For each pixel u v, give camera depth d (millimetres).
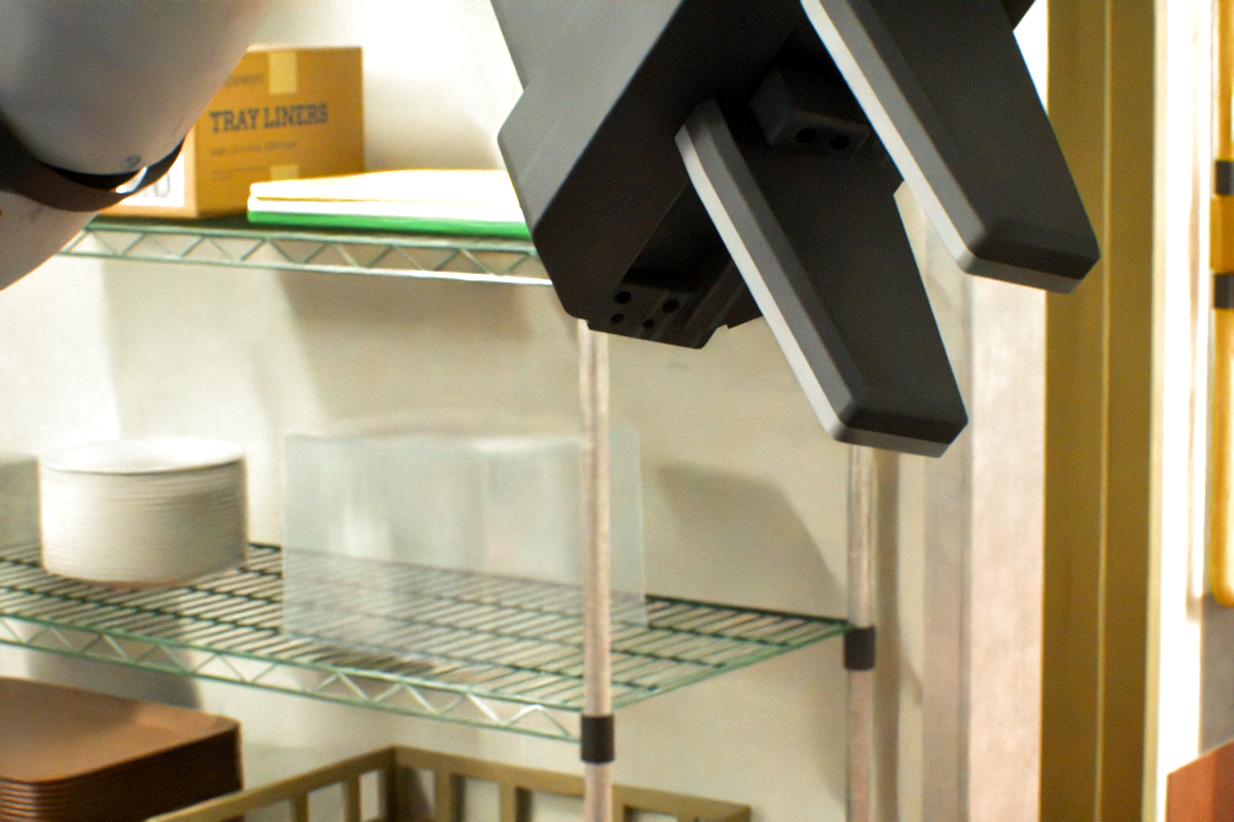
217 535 3431
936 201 419
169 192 3224
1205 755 4546
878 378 434
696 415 3375
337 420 3670
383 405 3627
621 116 465
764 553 3346
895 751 3279
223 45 687
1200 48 4366
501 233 2961
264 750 3801
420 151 3552
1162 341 4301
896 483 3241
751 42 460
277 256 3695
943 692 3233
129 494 3382
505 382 3518
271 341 3716
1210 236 4361
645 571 3439
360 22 3581
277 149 3318
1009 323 3224
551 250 482
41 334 3941
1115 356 4313
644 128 468
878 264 455
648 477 3422
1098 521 4342
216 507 3423
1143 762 4359
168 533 3389
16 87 682
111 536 3384
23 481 3703
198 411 3798
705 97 466
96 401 3897
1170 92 4296
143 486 3379
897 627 3260
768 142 463
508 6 500
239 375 3752
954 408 439
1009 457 3245
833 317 439
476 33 3486
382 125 3579
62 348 3922
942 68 432
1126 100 4256
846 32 436
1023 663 3305
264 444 3742
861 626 3234
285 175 3333
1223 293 4358
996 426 3217
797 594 3327
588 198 476
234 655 3125
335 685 3721
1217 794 4589
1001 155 424
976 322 3166
